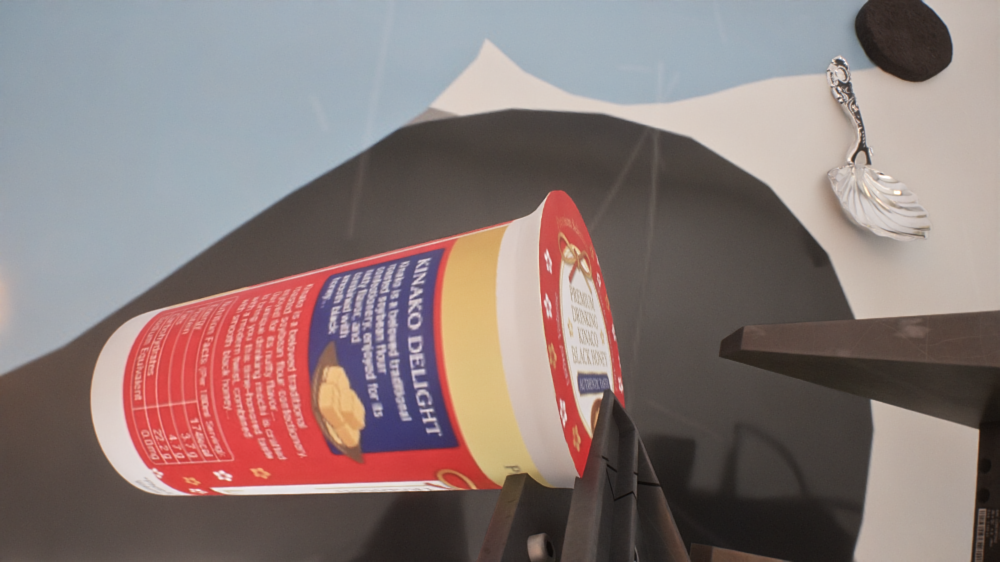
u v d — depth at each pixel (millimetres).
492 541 120
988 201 373
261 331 150
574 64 343
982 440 186
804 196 348
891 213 349
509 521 124
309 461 148
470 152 317
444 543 265
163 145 288
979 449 186
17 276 261
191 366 154
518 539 123
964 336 152
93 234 272
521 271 130
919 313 342
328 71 314
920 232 332
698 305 318
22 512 238
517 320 127
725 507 292
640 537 145
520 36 341
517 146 323
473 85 327
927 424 324
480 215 308
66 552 238
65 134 281
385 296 142
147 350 161
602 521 124
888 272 345
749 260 330
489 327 130
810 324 168
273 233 287
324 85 311
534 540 126
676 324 313
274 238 286
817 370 175
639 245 321
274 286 162
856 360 162
